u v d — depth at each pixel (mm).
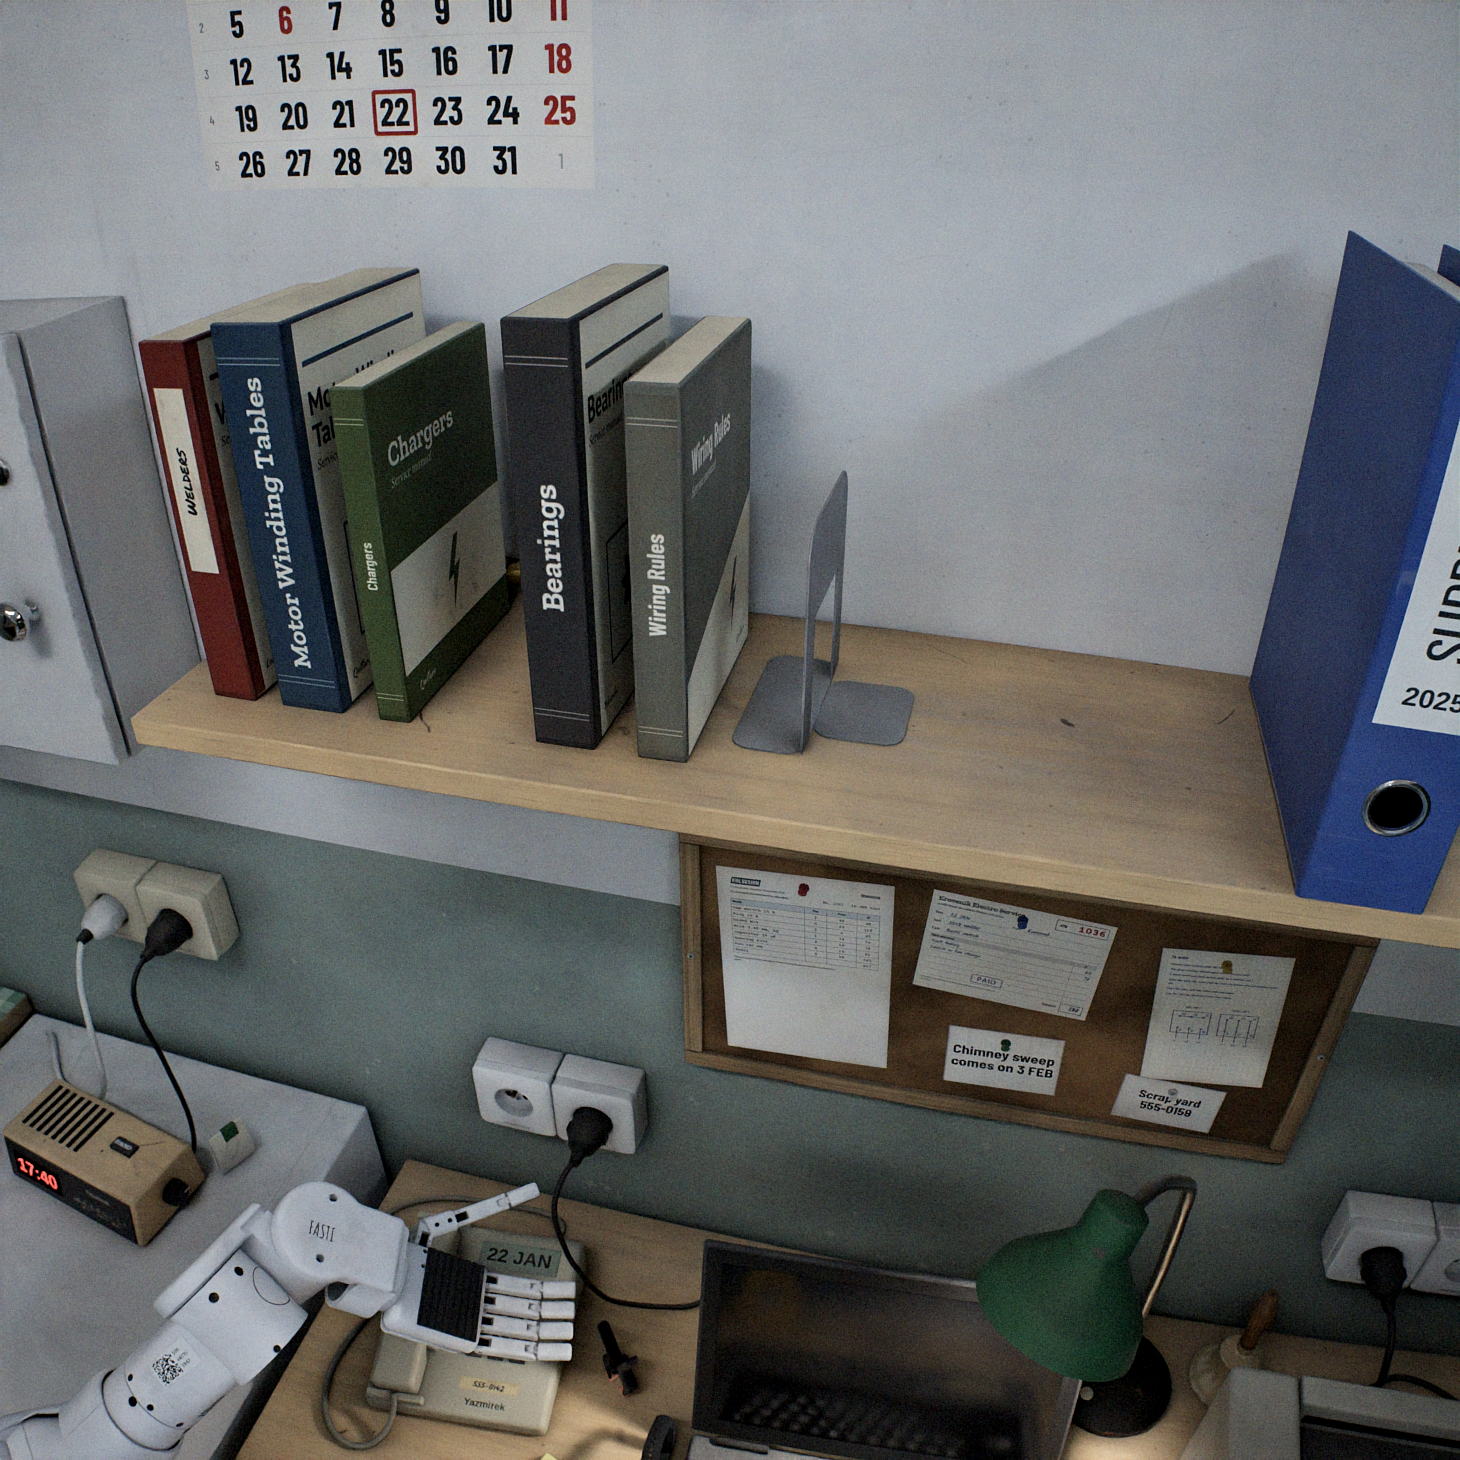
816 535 634
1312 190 617
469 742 706
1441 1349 1111
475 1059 1222
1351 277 595
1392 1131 969
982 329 712
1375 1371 1095
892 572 816
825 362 749
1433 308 458
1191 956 907
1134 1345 807
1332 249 631
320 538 677
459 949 1135
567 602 648
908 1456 1005
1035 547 780
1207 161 625
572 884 1050
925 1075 1051
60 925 1305
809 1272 967
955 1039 1015
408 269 728
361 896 1132
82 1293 1074
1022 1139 1083
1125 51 605
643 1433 1071
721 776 677
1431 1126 955
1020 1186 1119
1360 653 526
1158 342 688
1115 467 737
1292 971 892
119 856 1190
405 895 1114
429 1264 984
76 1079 1313
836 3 629
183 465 663
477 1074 1159
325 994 1231
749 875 976
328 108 730
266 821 1111
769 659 796
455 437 727
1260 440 702
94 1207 1128
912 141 662
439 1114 1294
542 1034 1171
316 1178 1212
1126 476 738
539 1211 1283
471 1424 1065
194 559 698
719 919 1011
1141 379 703
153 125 764
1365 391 556
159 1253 1121
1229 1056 951
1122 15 595
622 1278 1219
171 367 629
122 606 908
